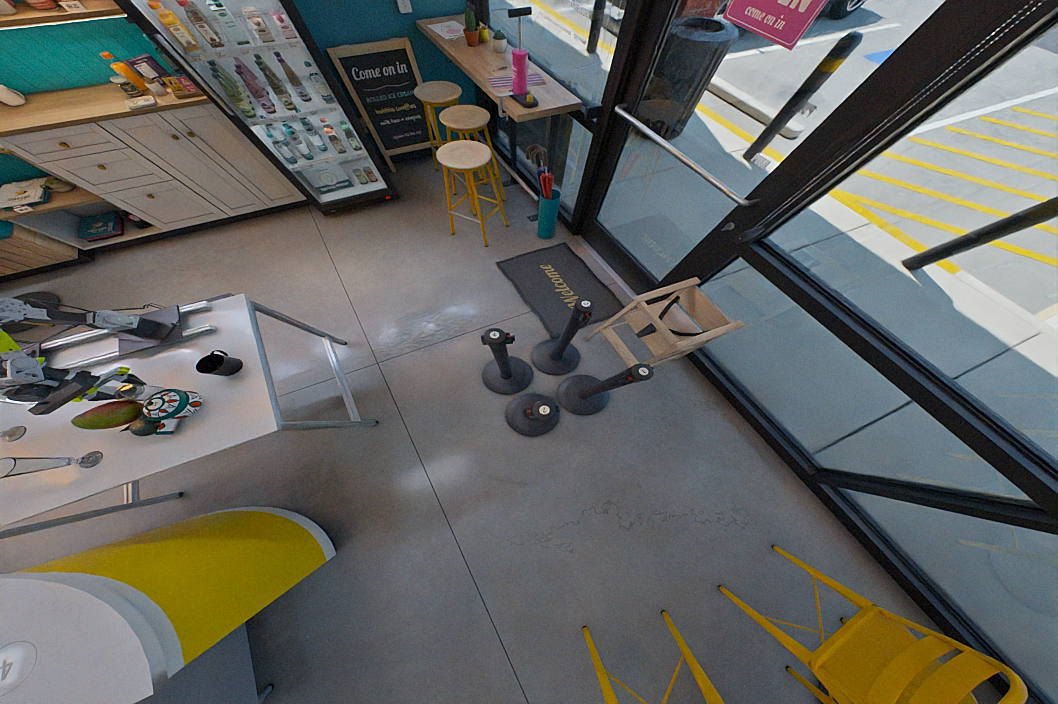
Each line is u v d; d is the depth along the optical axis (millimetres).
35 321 833
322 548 1308
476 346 1931
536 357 1873
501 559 1433
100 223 2132
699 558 1452
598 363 1896
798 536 1501
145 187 1884
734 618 1355
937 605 1316
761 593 1397
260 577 1025
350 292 2095
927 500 1099
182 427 974
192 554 980
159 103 1580
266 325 1966
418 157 2768
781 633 1112
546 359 1858
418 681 1243
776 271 1134
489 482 1580
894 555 1395
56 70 1552
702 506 1552
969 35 573
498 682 1247
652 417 1751
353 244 2291
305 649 1279
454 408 1750
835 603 1386
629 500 1557
